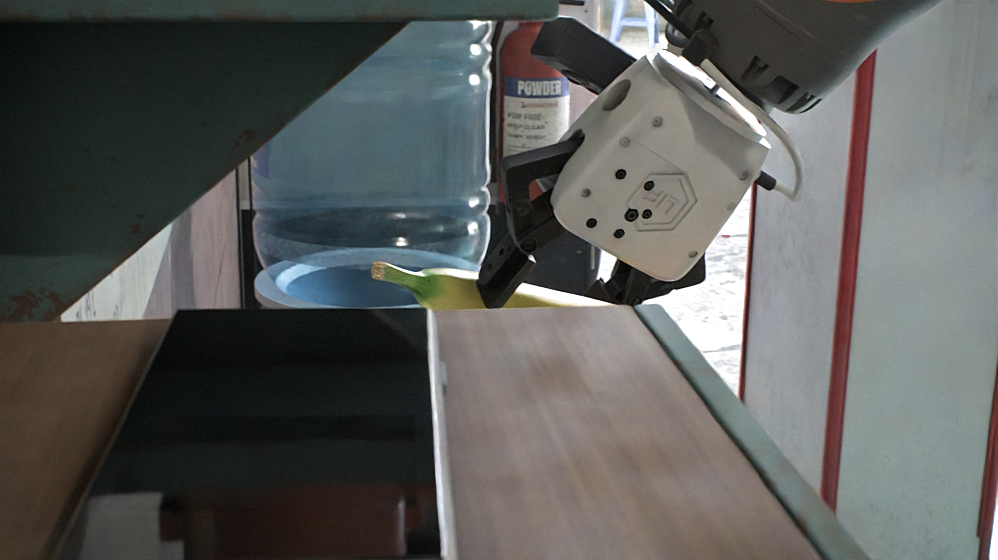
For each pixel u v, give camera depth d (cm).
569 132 78.9
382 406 32.5
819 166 250.2
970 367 248.6
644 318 42.3
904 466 252.4
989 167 238.4
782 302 271.5
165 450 30.0
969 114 235.2
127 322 41.2
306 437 30.7
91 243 53.1
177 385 33.7
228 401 32.7
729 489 30.7
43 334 40.1
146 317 109.0
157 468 29.1
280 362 35.3
